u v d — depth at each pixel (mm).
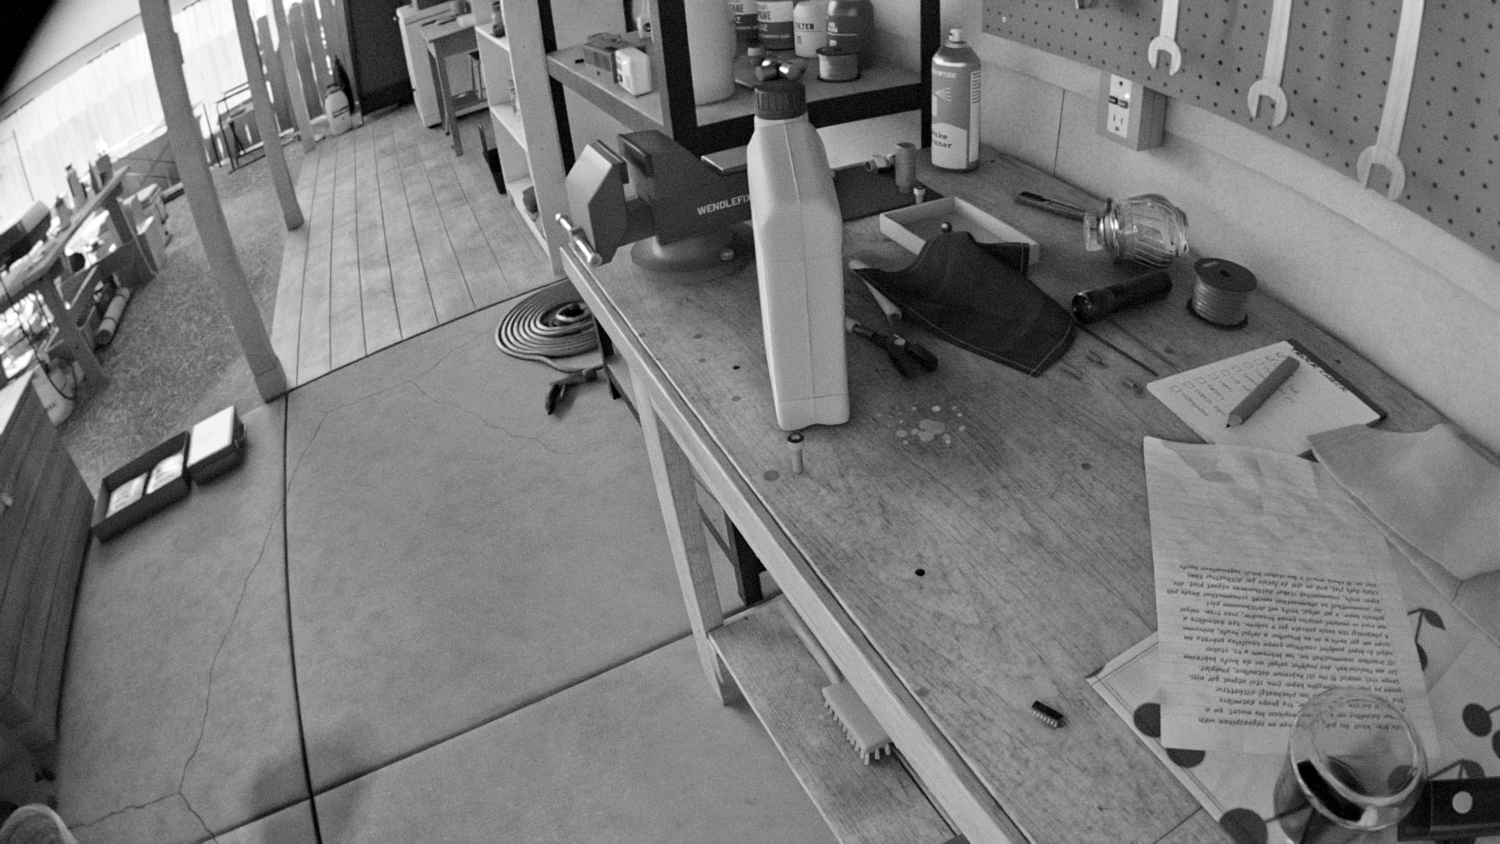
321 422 2339
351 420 2331
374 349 2624
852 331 814
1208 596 567
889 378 767
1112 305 814
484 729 1546
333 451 2223
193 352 2798
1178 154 951
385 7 4804
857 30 1241
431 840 1362
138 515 2035
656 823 1406
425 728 1543
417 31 4220
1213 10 731
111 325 3093
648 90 1256
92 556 1934
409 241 3298
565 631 1724
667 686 1621
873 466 681
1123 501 642
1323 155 704
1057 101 1095
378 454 2196
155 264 3657
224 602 1792
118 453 2347
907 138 1461
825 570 603
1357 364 780
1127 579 585
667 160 828
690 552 1300
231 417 2265
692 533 1279
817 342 658
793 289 623
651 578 1826
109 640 1685
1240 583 573
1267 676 514
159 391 2625
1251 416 707
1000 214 1024
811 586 594
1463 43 498
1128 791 466
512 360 2496
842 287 631
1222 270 819
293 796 1405
